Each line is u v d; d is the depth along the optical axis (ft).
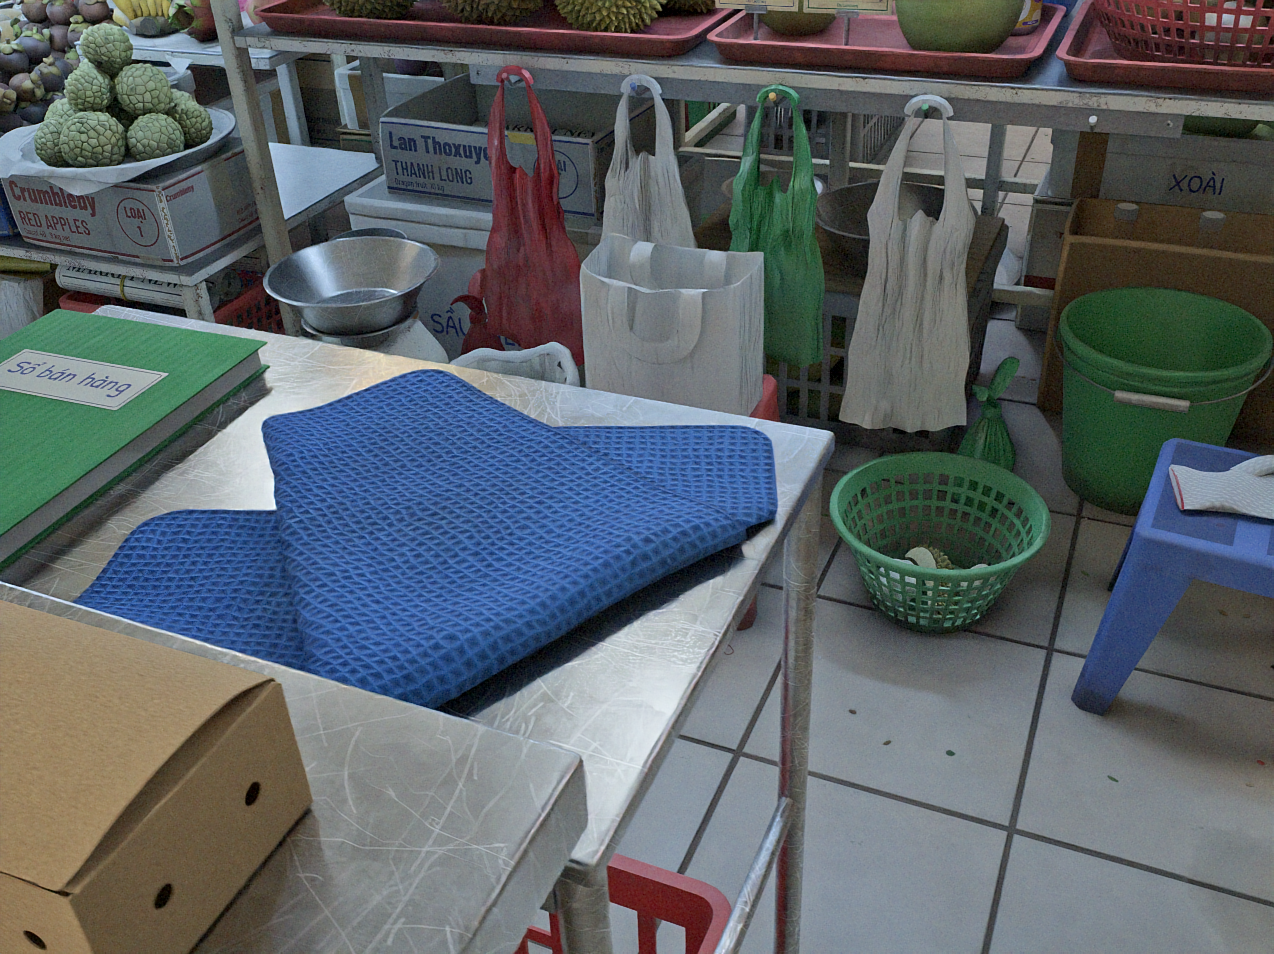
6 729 0.911
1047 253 6.895
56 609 1.303
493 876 0.982
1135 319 5.767
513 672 1.475
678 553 1.593
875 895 3.883
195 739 0.929
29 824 0.841
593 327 4.824
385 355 2.212
